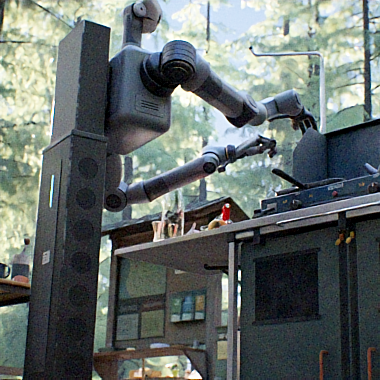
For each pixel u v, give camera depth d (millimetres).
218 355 6701
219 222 2611
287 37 24790
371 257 2143
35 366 2116
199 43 32313
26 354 2191
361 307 2129
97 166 2222
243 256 2463
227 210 2877
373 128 2745
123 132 2350
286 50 24672
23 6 17689
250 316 2389
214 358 6973
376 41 20098
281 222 2309
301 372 2215
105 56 2338
